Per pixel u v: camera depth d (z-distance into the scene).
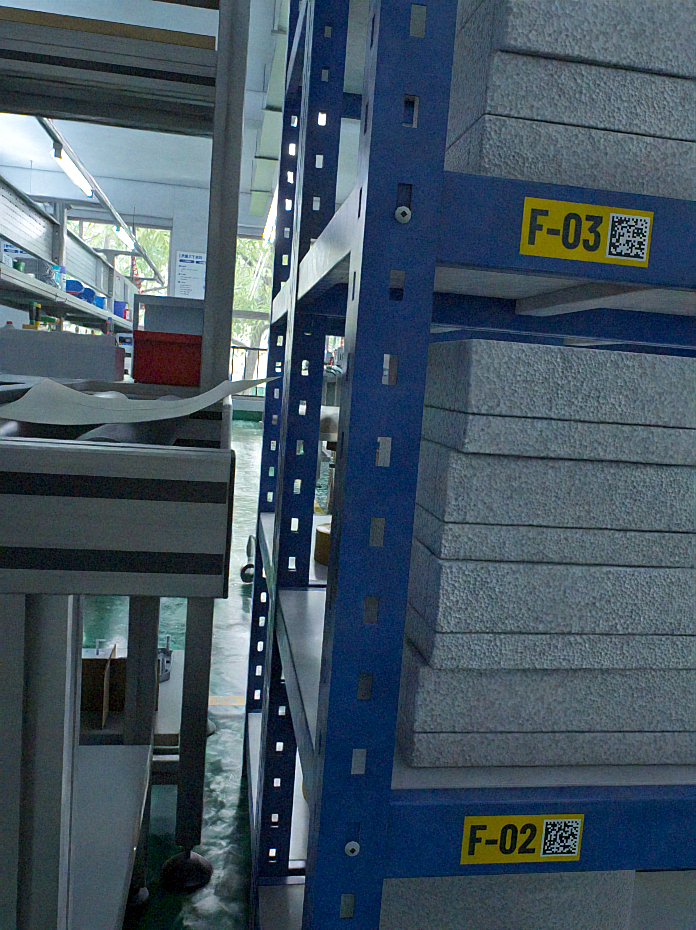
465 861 0.510
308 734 0.585
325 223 0.930
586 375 0.521
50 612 0.409
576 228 0.469
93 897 0.769
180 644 2.164
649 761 0.571
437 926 0.690
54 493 0.401
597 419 0.526
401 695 0.575
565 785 0.536
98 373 1.085
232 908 1.125
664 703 0.567
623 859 0.530
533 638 0.538
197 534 0.416
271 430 1.460
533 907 0.671
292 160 1.406
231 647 2.170
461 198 0.456
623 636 0.551
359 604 0.475
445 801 0.504
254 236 11.323
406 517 0.473
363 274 0.450
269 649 0.981
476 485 0.524
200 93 1.042
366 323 0.454
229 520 0.418
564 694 0.553
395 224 0.450
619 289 0.706
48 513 0.403
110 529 0.409
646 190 0.520
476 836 0.509
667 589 0.553
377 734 0.487
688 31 0.507
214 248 1.031
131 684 1.072
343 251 0.540
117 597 2.546
